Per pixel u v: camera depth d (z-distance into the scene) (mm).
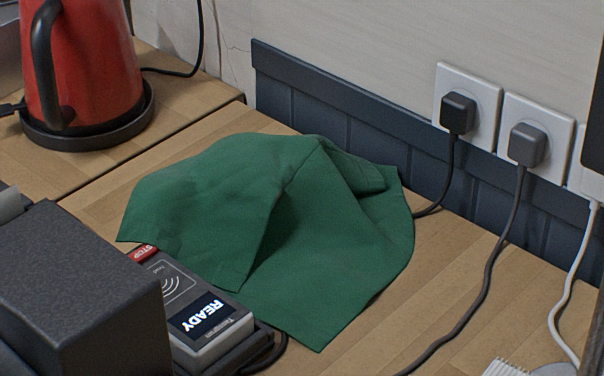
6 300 713
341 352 968
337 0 1145
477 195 1140
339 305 1015
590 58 939
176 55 1430
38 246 760
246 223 1046
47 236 770
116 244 1097
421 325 996
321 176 1079
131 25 1476
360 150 1247
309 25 1200
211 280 1035
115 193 1170
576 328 990
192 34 1378
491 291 1034
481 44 1027
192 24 1367
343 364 955
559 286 1039
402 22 1090
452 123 1064
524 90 1016
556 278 1049
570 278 1037
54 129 1166
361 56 1162
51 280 730
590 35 927
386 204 1144
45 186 1181
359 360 959
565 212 1045
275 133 1267
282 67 1262
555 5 939
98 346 707
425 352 959
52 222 783
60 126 1164
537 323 996
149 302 731
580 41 938
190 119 1294
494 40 1012
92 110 1216
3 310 716
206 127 1279
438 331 989
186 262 1032
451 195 1169
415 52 1098
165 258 1002
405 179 1214
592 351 831
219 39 1339
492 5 992
